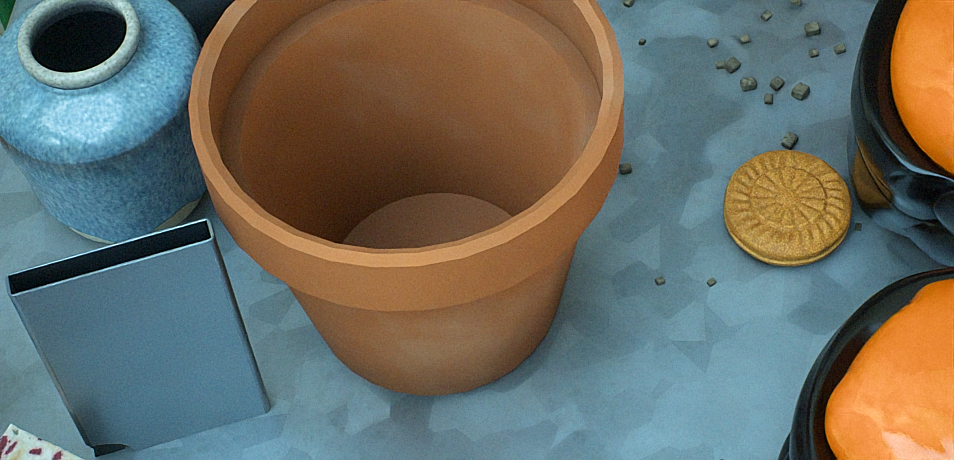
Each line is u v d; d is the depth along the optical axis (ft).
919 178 1.915
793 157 2.144
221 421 2.029
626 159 2.210
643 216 2.162
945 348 1.674
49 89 1.992
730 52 2.293
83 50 2.186
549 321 2.030
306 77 1.975
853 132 2.054
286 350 2.088
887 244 2.120
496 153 2.093
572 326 2.084
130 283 1.776
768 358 2.045
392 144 2.105
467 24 1.977
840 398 1.697
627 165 2.194
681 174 2.193
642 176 2.194
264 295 2.131
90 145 1.985
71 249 2.184
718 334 2.066
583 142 1.850
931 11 1.928
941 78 1.880
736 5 2.336
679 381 2.035
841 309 2.075
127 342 1.854
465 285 1.723
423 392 2.020
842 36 2.298
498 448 2.002
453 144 2.110
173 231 1.773
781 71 2.272
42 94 1.998
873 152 1.954
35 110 1.996
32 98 2.001
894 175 1.937
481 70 2.015
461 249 1.685
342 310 1.837
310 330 2.101
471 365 1.961
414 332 1.853
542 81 1.959
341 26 1.966
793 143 2.197
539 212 1.702
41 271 1.761
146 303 1.810
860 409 1.672
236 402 2.006
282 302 2.124
